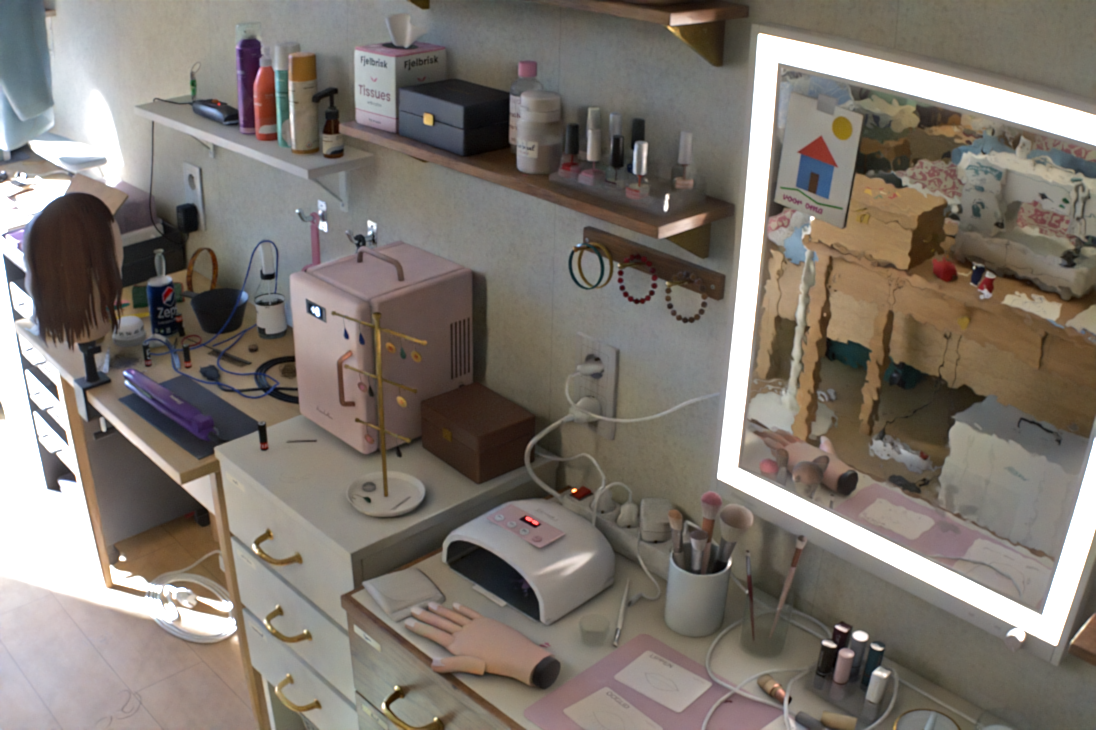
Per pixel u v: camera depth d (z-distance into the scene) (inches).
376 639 60.96
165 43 97.44
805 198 52.20
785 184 52.78
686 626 59.45
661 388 65.25
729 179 57.06
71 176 119.91
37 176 119.70
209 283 101.66
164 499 113.01
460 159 63.00
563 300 69.00
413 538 66.49
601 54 60.58
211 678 97.62
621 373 67.28
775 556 62.68
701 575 57.86
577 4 52.70
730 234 58.15
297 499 67.71
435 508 67.40
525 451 71.48
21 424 123.29
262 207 92.41
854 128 49.02
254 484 69.75
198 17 91.59
